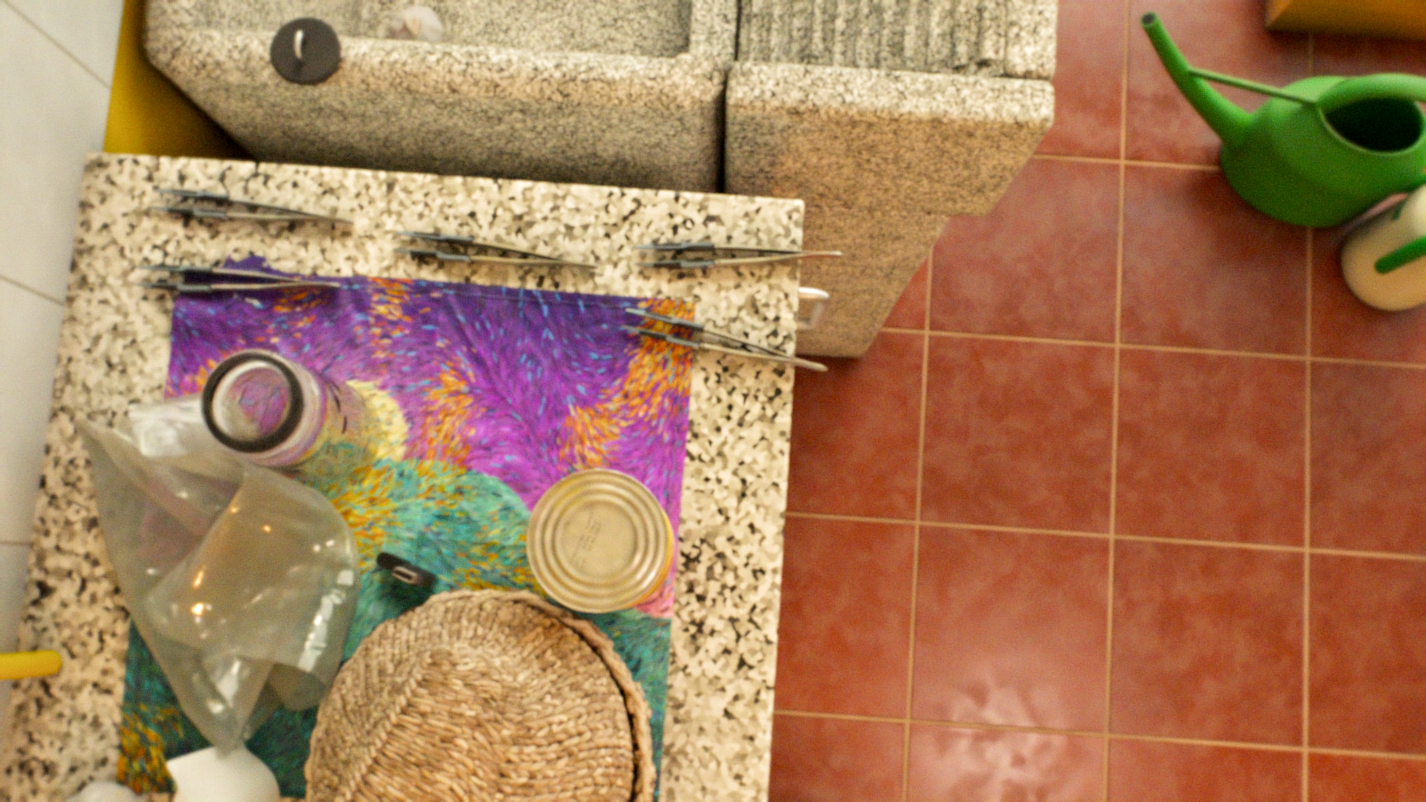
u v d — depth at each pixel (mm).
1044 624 1656
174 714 768
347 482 786
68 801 736
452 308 801
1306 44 1762
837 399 1695
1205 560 1667
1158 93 1752
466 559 780
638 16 1239
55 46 771
